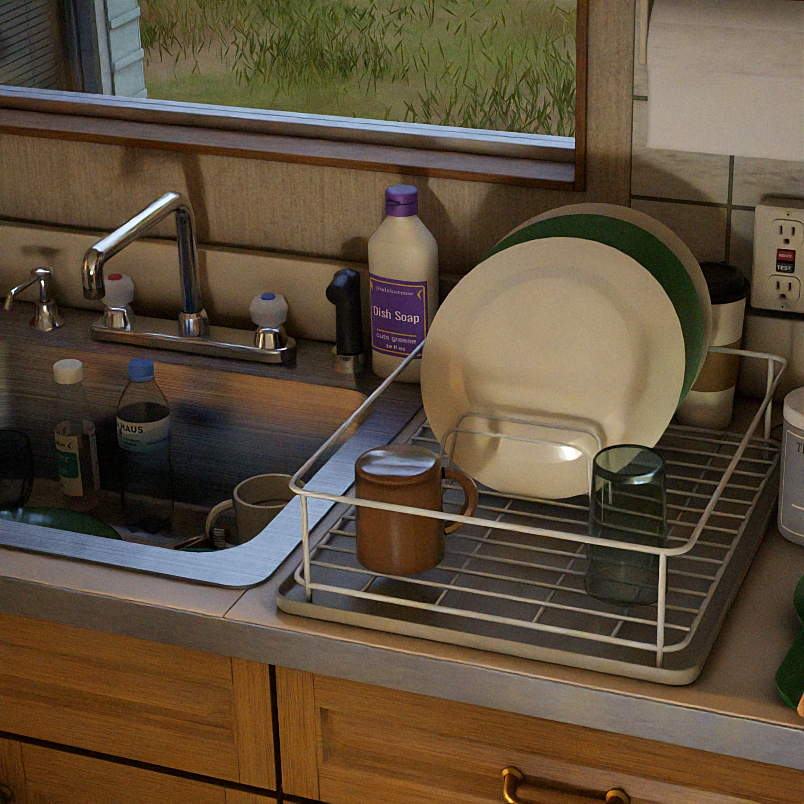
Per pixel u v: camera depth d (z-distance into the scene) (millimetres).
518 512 1868
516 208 2203
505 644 1694
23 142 2414
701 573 1811
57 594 1832
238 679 1818
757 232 2066
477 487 1978
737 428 2094
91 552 1877
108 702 1899
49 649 1893
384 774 1804
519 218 2206
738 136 1834
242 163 2311
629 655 1688
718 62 1810
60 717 1923
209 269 2352
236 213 2342
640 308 1903
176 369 2280
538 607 1764
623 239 1989
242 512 2147
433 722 1754
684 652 1691
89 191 2407
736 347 2056
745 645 1706
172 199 2207
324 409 2224
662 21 1822
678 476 1926
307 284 2309
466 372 1930
